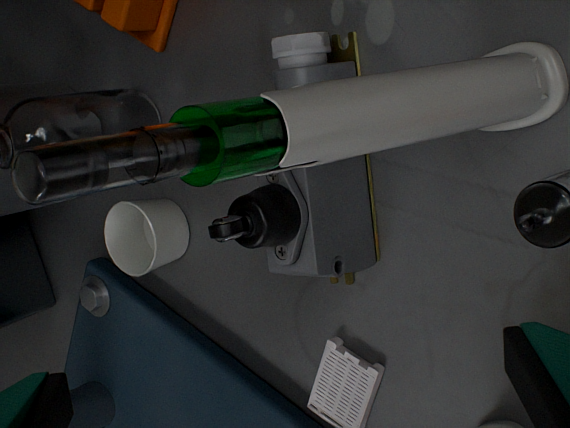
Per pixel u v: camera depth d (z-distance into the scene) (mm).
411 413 390
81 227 509
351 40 371
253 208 334
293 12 390
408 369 387
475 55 341
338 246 362
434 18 349
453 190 358
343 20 375
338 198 362
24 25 508
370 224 380
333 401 407
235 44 414
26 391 96
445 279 367
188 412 459
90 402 486
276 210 336
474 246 356
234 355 451
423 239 370
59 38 491
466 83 276
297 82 354
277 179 349
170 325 458
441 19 347
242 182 427
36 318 553
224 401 441
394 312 386
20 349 570
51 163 166
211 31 422
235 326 447
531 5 324
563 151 327
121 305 477
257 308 436
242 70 414
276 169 229
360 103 234
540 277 341
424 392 384
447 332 371
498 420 363
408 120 250
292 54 354
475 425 371
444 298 369
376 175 379
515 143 338
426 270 372
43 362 557
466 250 359
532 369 90
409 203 371
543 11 322
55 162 167
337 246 361
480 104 281
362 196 375
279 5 394
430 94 260
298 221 344
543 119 324
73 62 487
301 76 354
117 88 469
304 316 418
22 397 94
